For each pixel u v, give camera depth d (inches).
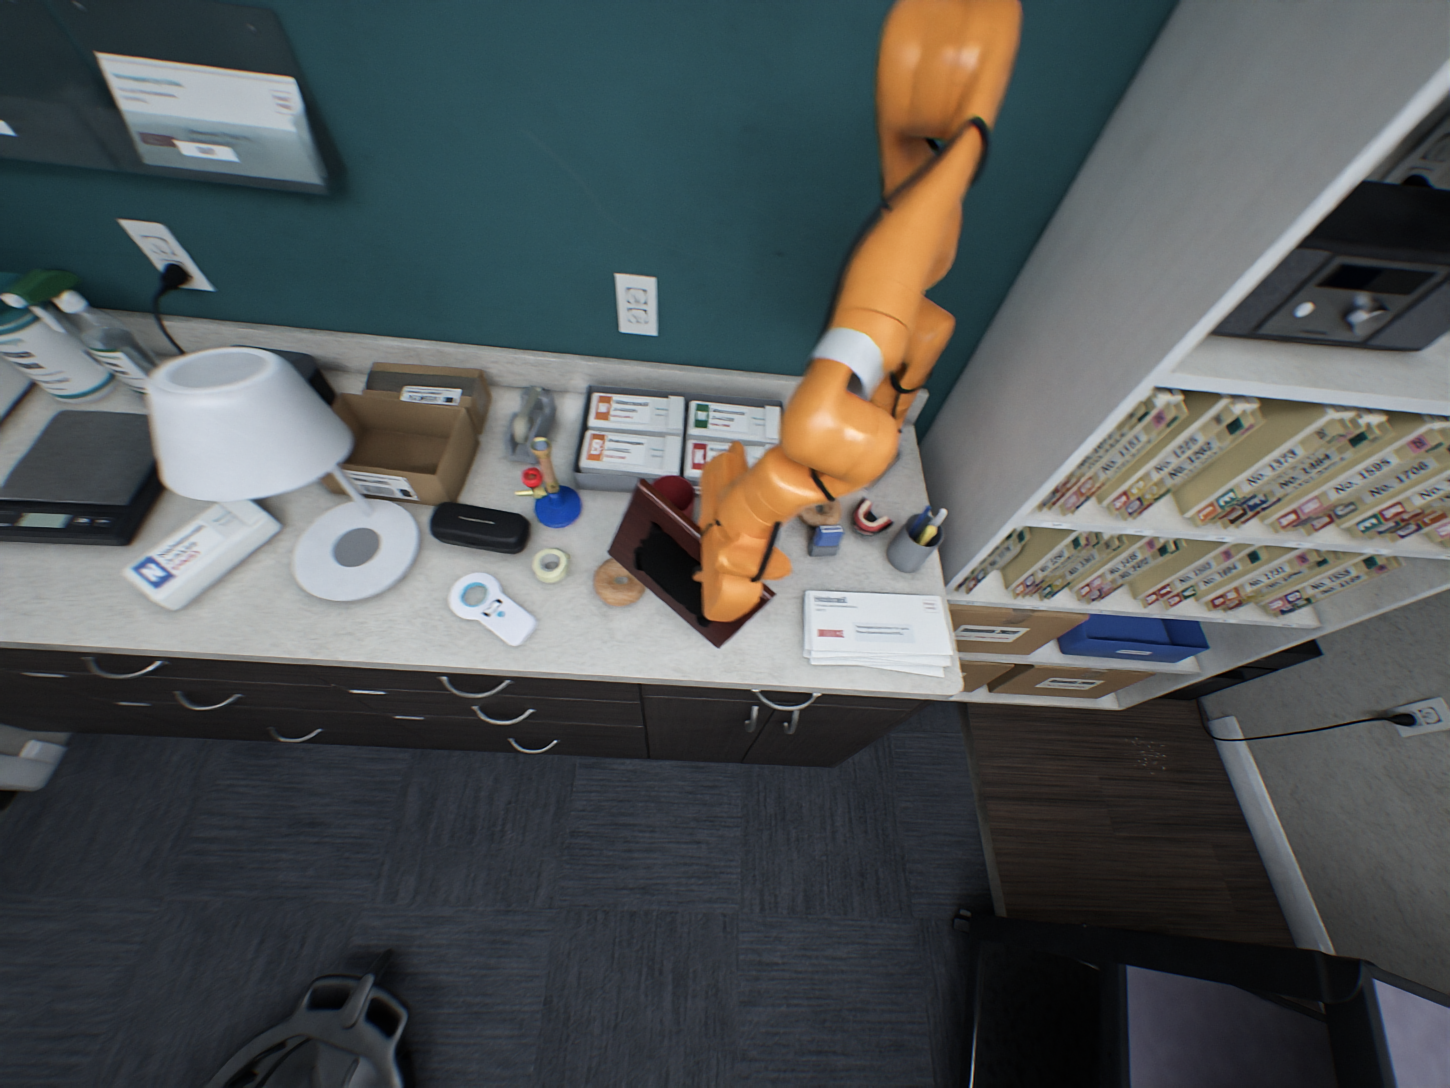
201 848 56.62
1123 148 27.34
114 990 50.76
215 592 33.67
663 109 28.66
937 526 37.37
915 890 61.15
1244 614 48.04
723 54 26.69
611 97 28.28
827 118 28.81
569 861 59.26
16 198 33.38
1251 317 25.74
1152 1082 33.83
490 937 55.40
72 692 43.24
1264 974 27.71
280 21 26.07
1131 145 26.83
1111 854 65.00
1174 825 67.33
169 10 25.84
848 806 64.72
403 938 54.68
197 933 53.31
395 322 40.22
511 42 26.51
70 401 39.04
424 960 54.01
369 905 55.69
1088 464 31.61
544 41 26.45
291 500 37.24
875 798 65.45
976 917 54.23
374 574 34.53
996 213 32.64
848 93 27.87
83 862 55.11
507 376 43.18
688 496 37.65
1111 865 64.41
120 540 33.81
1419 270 23.83
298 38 26.59
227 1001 51.15
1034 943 44.94
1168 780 69.97
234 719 49.75
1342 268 23.67
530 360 41.77
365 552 35.20
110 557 34.09
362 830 58.77
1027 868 63.37
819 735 49.12
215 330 40.18
